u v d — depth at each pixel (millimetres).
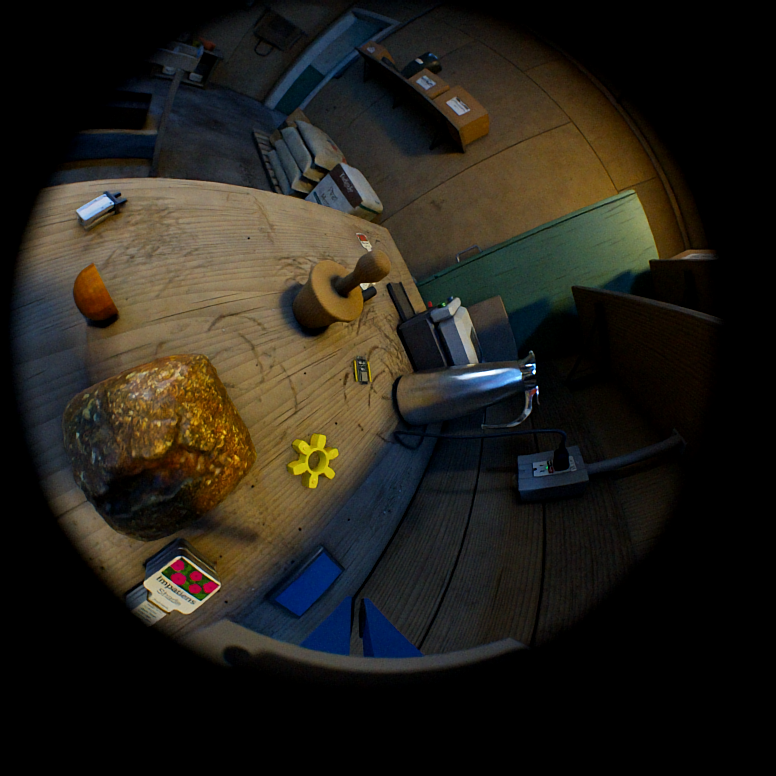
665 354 107
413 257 1497
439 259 1393
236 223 250
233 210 249
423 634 82
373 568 233
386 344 476
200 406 113
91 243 78
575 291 441
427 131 1032
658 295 234
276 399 235
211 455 103
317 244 393
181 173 762
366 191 1206
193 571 61
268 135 1463
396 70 734
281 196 346
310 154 1146
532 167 778
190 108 732
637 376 192
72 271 61
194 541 93
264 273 274
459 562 180
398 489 344
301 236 362
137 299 128
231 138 1141
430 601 131
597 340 370
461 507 288
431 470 432
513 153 805
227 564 101
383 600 153
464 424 546
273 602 96
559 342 568
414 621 105
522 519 194
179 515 69
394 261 702
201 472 94
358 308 288
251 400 209
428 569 189
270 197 321
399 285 627
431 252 1408
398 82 774
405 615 119
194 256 190
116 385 69
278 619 86
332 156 1182
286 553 153
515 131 714
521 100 552
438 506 316
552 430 207
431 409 364
